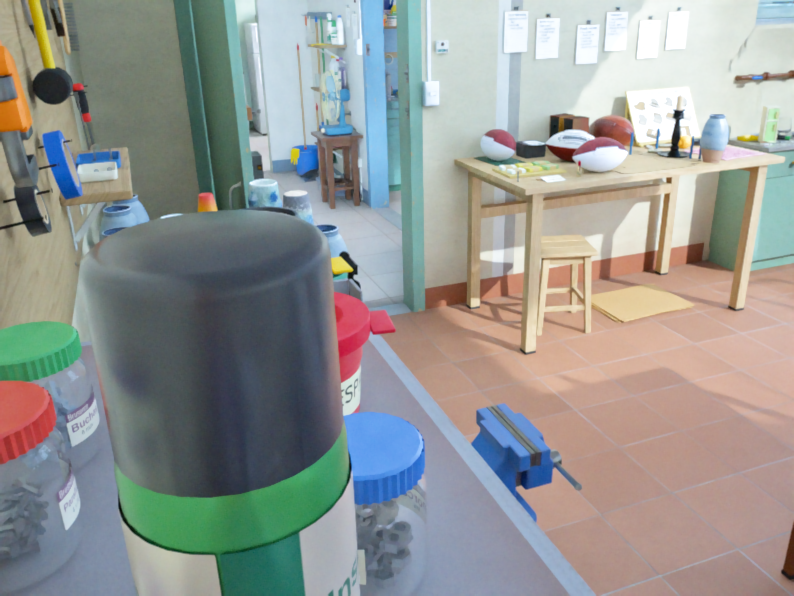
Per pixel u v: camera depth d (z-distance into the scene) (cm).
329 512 17.0
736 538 227.2
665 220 432.6
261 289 14.1
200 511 15.4
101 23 299.7
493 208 385.5
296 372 15.3
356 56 587.4
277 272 14.4
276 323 14.6
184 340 14.0
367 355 57.8
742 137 427.9
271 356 14.7
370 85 572.5
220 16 224.8
